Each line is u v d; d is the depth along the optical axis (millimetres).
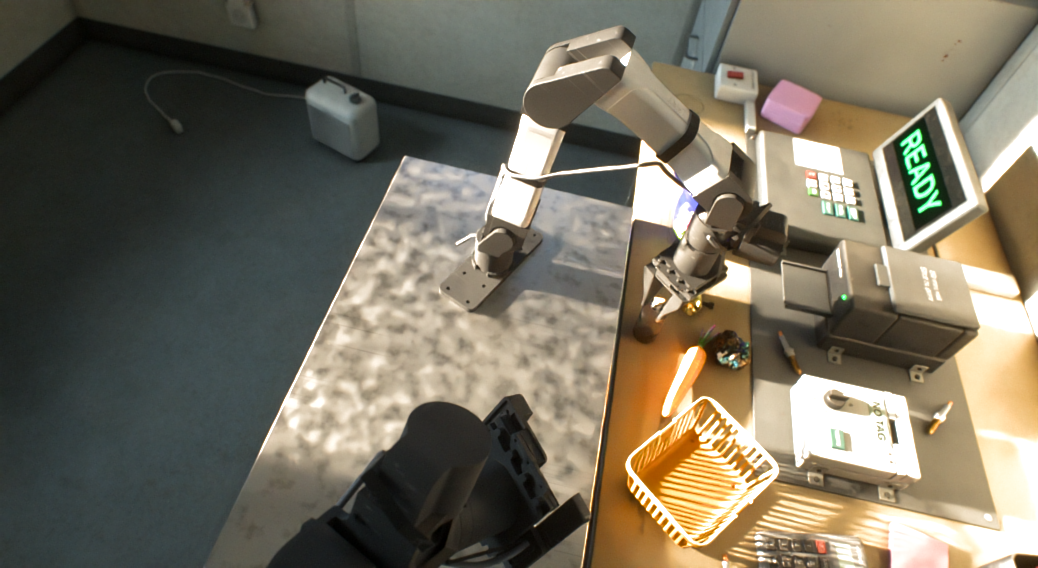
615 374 1008
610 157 2426
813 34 1450
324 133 2203
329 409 886
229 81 2423
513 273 1069
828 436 923
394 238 1084
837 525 901
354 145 2170
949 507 934
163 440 1583
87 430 1576
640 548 849
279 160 2211
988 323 1166
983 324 1163
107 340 1727
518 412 513
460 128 2424
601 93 717
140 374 1680
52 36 2318
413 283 1032
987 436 1019
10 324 1721
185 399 1654
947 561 878
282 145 2256
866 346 1049
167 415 1622
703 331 1078
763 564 844
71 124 2196
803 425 946
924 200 1170
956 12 1358
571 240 1129
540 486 482
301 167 2203
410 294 1018
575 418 922
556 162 2373
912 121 1289
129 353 1712
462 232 1110
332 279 1937
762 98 1511
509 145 2398
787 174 1296
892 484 924
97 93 2304
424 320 992
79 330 1735
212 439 1599
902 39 1422
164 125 2247
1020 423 1042
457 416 430
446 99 2391
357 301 998
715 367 1037
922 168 1208
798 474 938
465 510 456
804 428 940
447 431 414
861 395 973
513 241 957
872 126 1497
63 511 1459
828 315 1044
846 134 1466
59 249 1884
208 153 2191
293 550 376
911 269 1032
